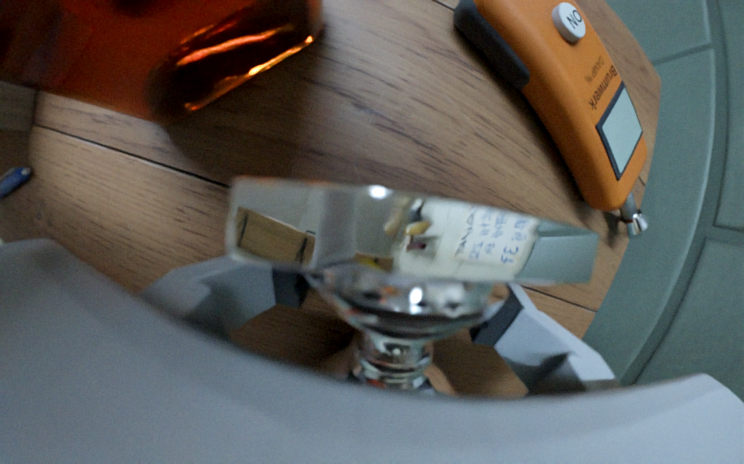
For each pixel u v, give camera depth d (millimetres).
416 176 86
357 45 69
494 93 80
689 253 91
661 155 121
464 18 60
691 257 89
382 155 82
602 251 113
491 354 118
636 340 117
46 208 57
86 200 64
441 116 81
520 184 93
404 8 66
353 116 77
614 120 62
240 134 73
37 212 56
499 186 92
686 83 84
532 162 91
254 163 77
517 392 137
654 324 107
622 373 118
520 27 52
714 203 73
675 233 105
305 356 101
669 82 102
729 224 60
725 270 60
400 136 81
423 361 52
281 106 72
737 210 54
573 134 70
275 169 78
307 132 76
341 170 82
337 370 59
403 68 74
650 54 115
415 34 70
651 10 96
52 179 55
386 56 72
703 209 82
